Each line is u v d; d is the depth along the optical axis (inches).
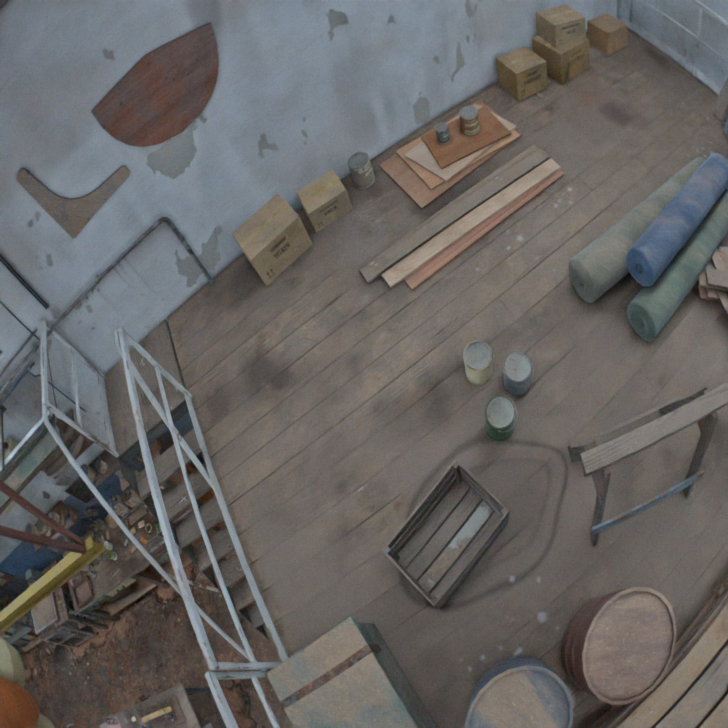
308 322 133.69
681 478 87.03
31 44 72.16
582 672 58.74
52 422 121.18
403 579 98.01
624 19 156.06
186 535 144.54
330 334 130.11
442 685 85.43
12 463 118.43
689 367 96.44
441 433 109.86
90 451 168.62
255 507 114.72
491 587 91.91
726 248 102.19
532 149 137.61
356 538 104.88
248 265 150.12
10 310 112.30
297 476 115.27
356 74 130.84
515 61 144.42
